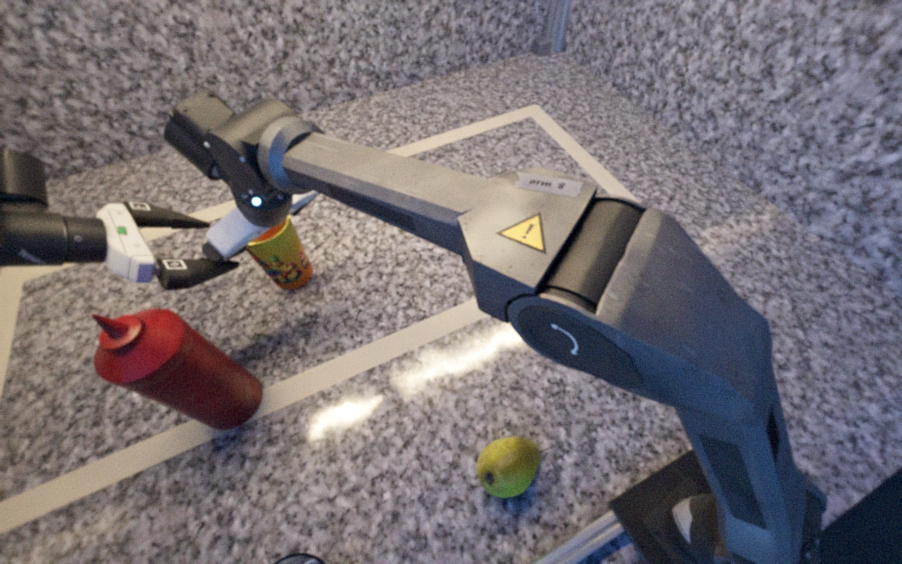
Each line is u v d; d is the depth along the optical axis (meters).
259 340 0.575
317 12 0.783
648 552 0.398
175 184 0.780
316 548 0.427
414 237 0.687
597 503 0.447
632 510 0.420
